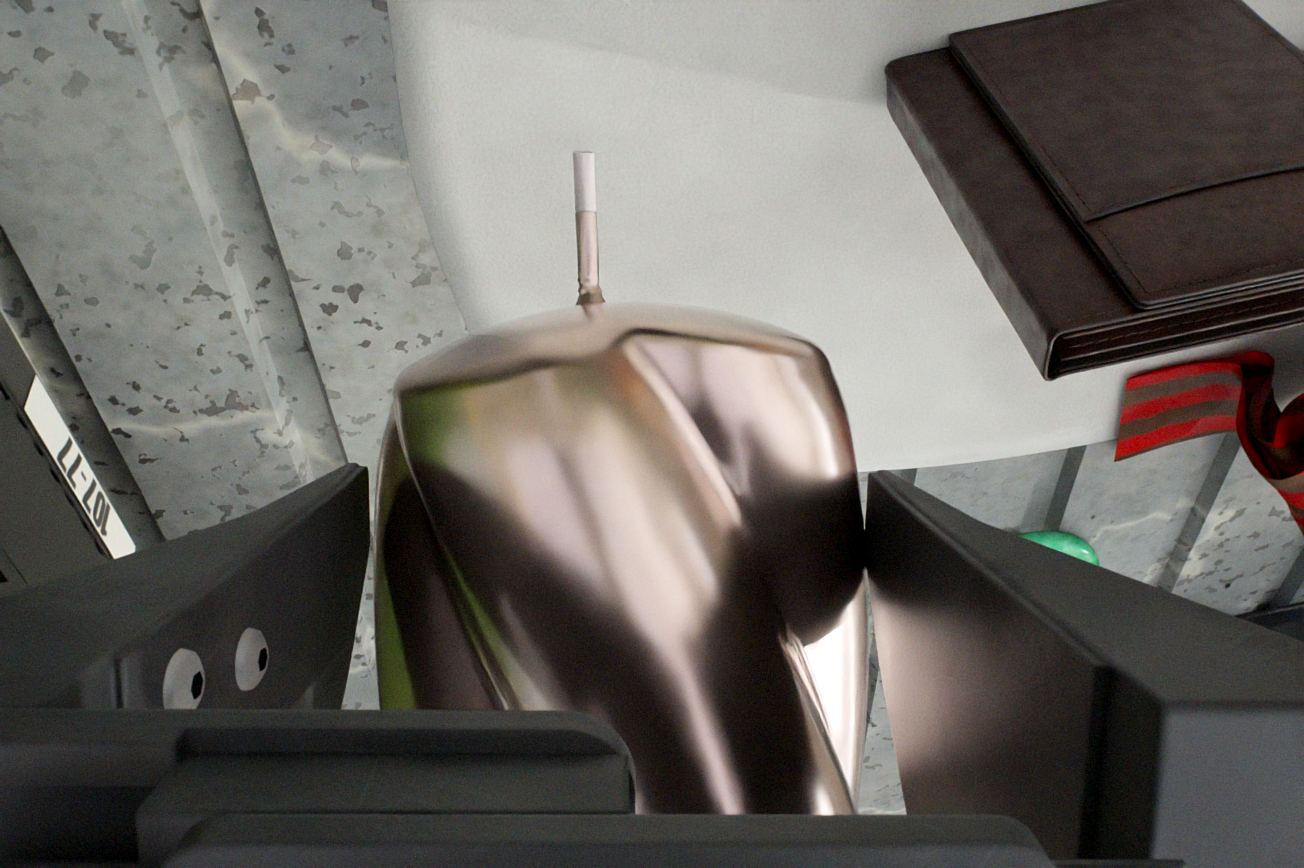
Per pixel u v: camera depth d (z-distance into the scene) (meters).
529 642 0.132
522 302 0.360
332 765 0.073
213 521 0.406
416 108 0.309
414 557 0.150
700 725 0.130
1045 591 0.106
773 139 0.334
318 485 0.141
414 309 0.356
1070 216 0.261
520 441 0.131
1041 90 0.292
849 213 0.357
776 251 0.363
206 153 0.316
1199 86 0.284
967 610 0.118
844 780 0.145
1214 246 0.244
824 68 0.320
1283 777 0.083
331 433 0.395
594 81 0.312
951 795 0.122
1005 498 0.472
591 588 0.129
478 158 0.322
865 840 0.064
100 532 0.320
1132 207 0.257
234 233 0.335
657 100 0.319
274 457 0.389
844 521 0.150
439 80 0.304
